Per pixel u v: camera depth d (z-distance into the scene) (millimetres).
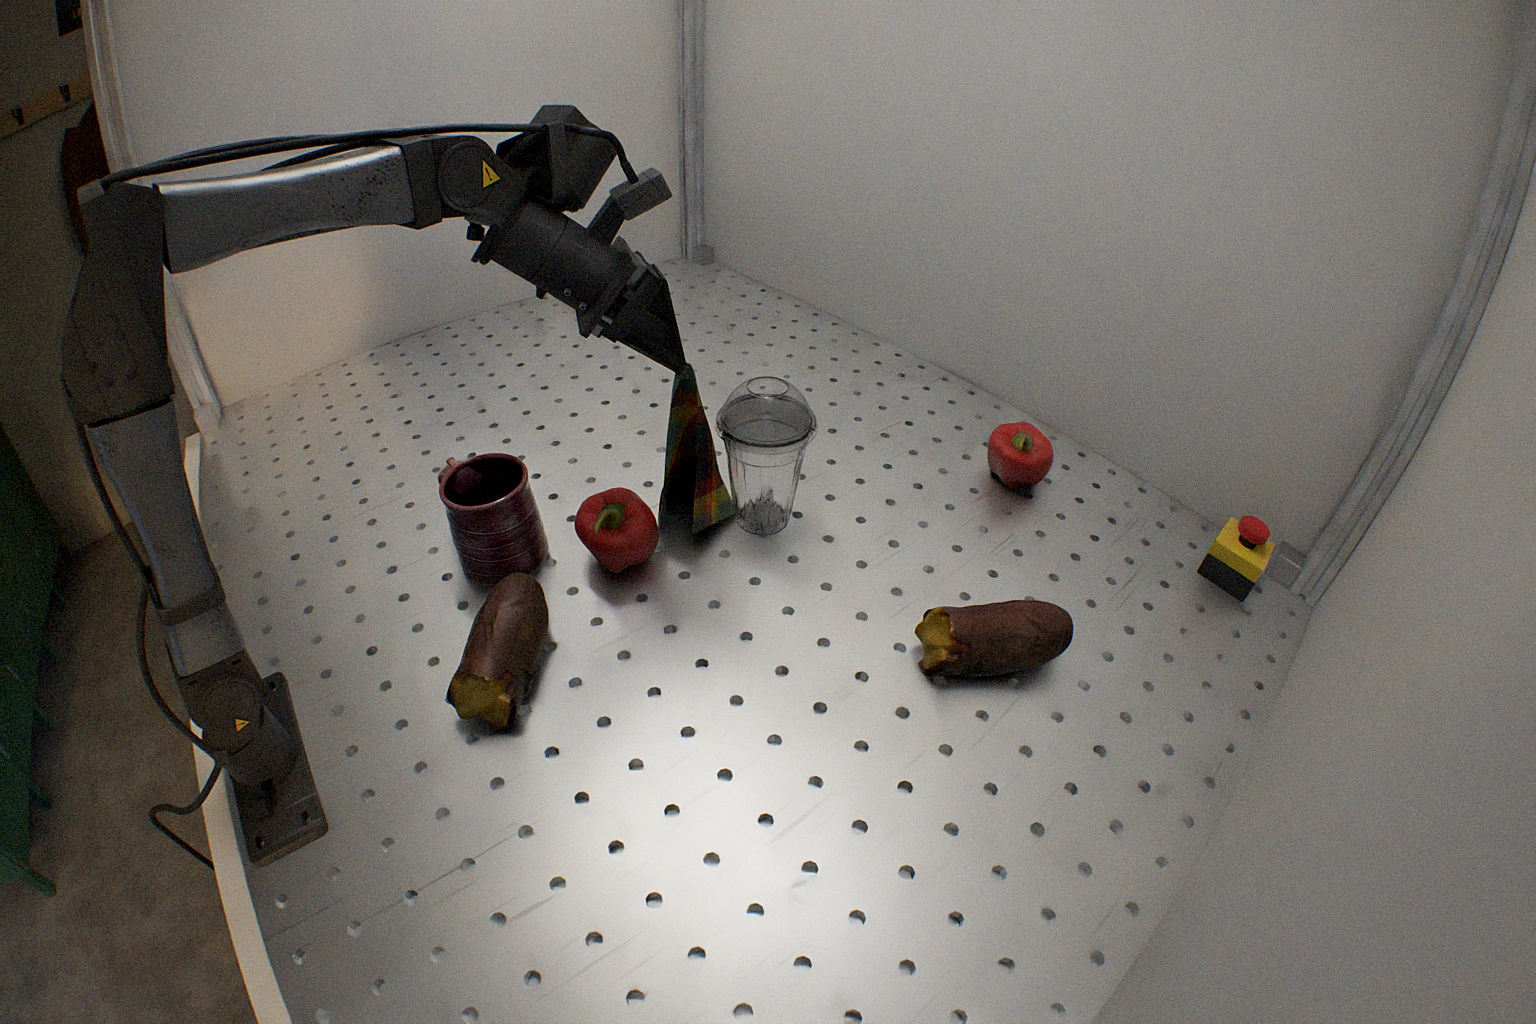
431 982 349
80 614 1572
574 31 970
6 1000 607
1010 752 510
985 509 756
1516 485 200
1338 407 565
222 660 369
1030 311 856
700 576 660
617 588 643
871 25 823
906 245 976
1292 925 199
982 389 983
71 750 1196
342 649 561
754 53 1022
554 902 406
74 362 222
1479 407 308
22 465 1465
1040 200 766
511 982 358
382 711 514
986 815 467
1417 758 186
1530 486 182
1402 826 165
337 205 323
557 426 865
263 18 634
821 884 427
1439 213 390
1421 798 163
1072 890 415
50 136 1104
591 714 531
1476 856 106
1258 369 630
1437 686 203
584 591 638
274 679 514
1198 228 620
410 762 480
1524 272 265
